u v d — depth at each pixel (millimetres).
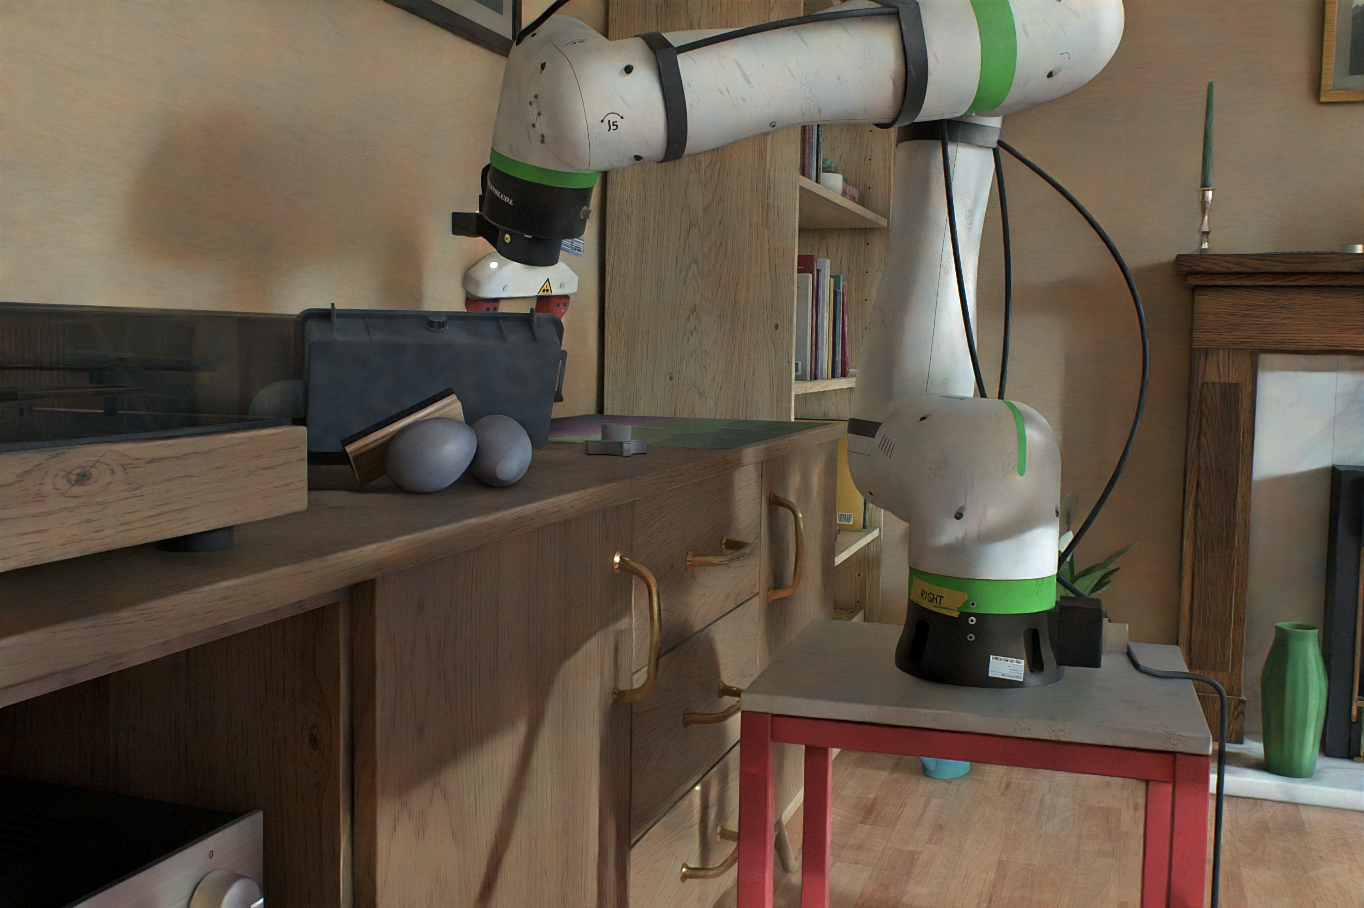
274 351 1472
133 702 894
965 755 1098
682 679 1427
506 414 1271
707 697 1516
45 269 1160
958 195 1354
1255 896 2116
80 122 1191
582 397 2298
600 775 1213
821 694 1145
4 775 897
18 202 1129
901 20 1118
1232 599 2781
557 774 1120
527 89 1136
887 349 1365
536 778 1080
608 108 1074
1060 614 1199
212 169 1362
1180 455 2911
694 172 2262
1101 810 2499
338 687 840
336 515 937
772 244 2226
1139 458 2940
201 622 662
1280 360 2813
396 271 1707
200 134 1343
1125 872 2205
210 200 1361
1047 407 2996
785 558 1834
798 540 1733
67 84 1175
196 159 1339
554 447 1557
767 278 2232
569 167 1221
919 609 1222
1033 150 2968
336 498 1035
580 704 1161
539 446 1303
